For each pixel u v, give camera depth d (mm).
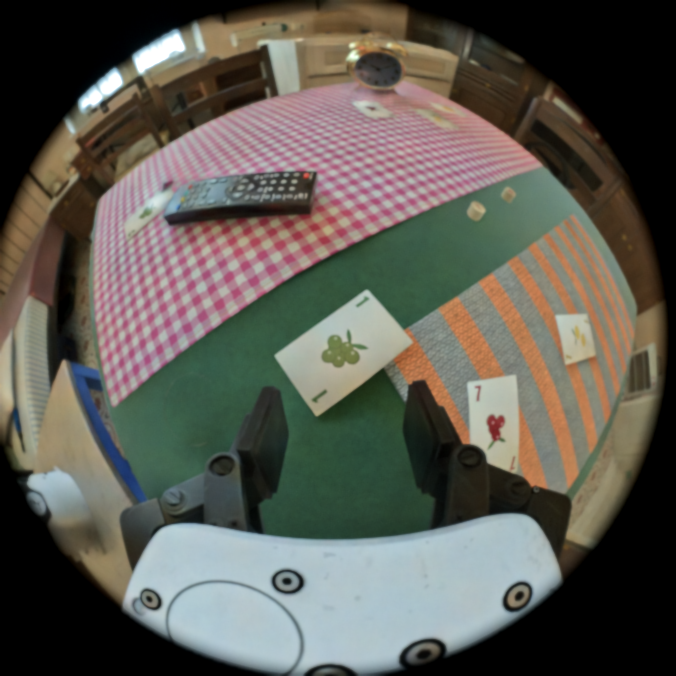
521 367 159
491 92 671
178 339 178
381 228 199
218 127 282
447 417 87
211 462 68
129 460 150
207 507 51
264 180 195
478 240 197
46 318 641
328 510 142
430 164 229
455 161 234
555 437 138
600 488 578
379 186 215
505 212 210
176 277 194
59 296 1060
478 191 218
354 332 171
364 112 271
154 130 632
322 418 160
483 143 258
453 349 165
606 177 188
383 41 316
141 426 159
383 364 162
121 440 155
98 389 321
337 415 160
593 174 334
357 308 177
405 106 289
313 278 188
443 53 341
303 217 205
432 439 70
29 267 573
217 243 201
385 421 158
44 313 628
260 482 74
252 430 79
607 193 215
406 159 231
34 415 382
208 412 163
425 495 141
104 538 155
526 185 231
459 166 231
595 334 161
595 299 173
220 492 56
